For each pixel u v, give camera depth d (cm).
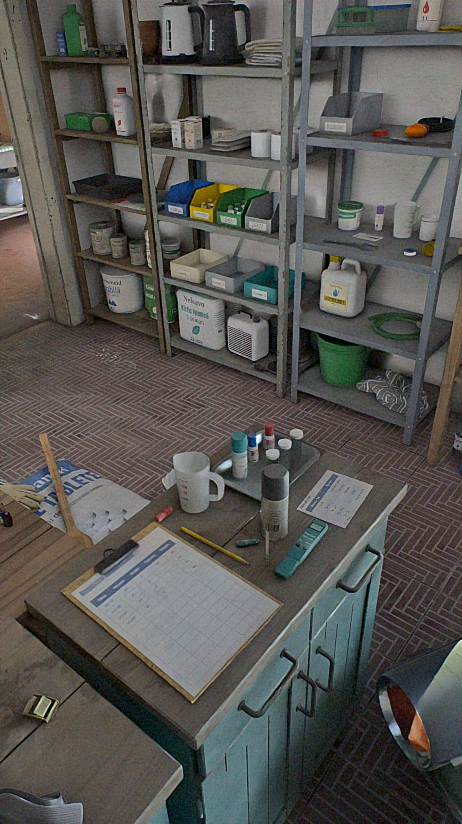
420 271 238.4
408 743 139.0
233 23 257.5
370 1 244.5
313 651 119.8
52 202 359.2
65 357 365.5
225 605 101.8
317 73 270.3
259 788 123.0
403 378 298.4
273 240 275.9
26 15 315.0
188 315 343.7
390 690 138.5
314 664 123.1
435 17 221.4
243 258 330.4
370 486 126.4
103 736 85.7
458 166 212.5
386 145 224.9
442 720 125.7
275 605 101.5
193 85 310.1
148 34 297.4
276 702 112.1
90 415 310.8
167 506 123.5
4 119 547.6
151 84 330.3
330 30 257.8
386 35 208.8
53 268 382.1
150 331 364.6
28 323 408.3
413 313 290.2
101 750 84.2
